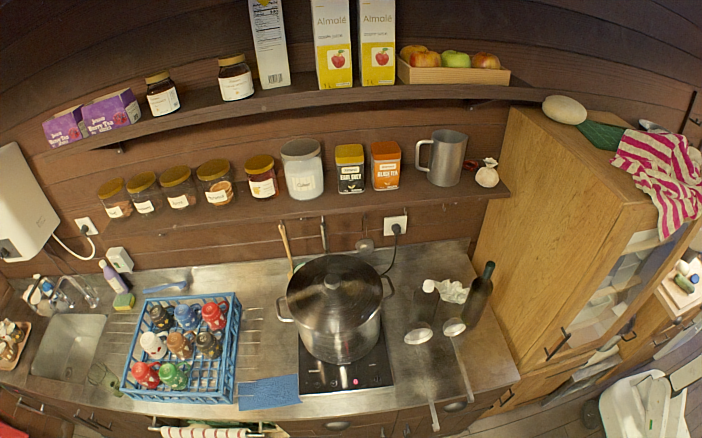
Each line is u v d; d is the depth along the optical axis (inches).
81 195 35.32
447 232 48.49
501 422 58.90
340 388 33.43
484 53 24.52
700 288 39.38
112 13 21.91
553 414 57.94
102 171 33.77
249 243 45.40
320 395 33.05
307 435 40.41
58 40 21.55
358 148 33.28
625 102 34.96
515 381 34.60
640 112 36.11
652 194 19.18
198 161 35.51
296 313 31.43
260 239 45.06
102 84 26.61
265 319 43.58
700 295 38.23
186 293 47.16
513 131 35.40
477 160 39.66
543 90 24.31
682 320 44.22
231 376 35.79
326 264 35.97
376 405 33.86
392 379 34.02
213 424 40.86
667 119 36.98
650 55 29.57
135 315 43.44
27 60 21.39
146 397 32.73
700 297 38.28
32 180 31.00
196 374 36.61
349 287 33.16
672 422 35.53
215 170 31.41
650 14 25.40
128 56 25.48
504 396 47.48
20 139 27.29
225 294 42.68
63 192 34.31
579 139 27.99
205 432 32.18
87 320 43.81
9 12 16.63
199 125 32.52
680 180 20.10
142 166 34.51
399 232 44.68
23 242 29.32
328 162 38.12
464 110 35.18
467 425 50.93
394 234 45.13
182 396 33.68
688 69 30.30
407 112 34.82
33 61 21.81
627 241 21.67
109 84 26.86
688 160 18.95
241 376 36.79
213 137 33.81
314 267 35.78
